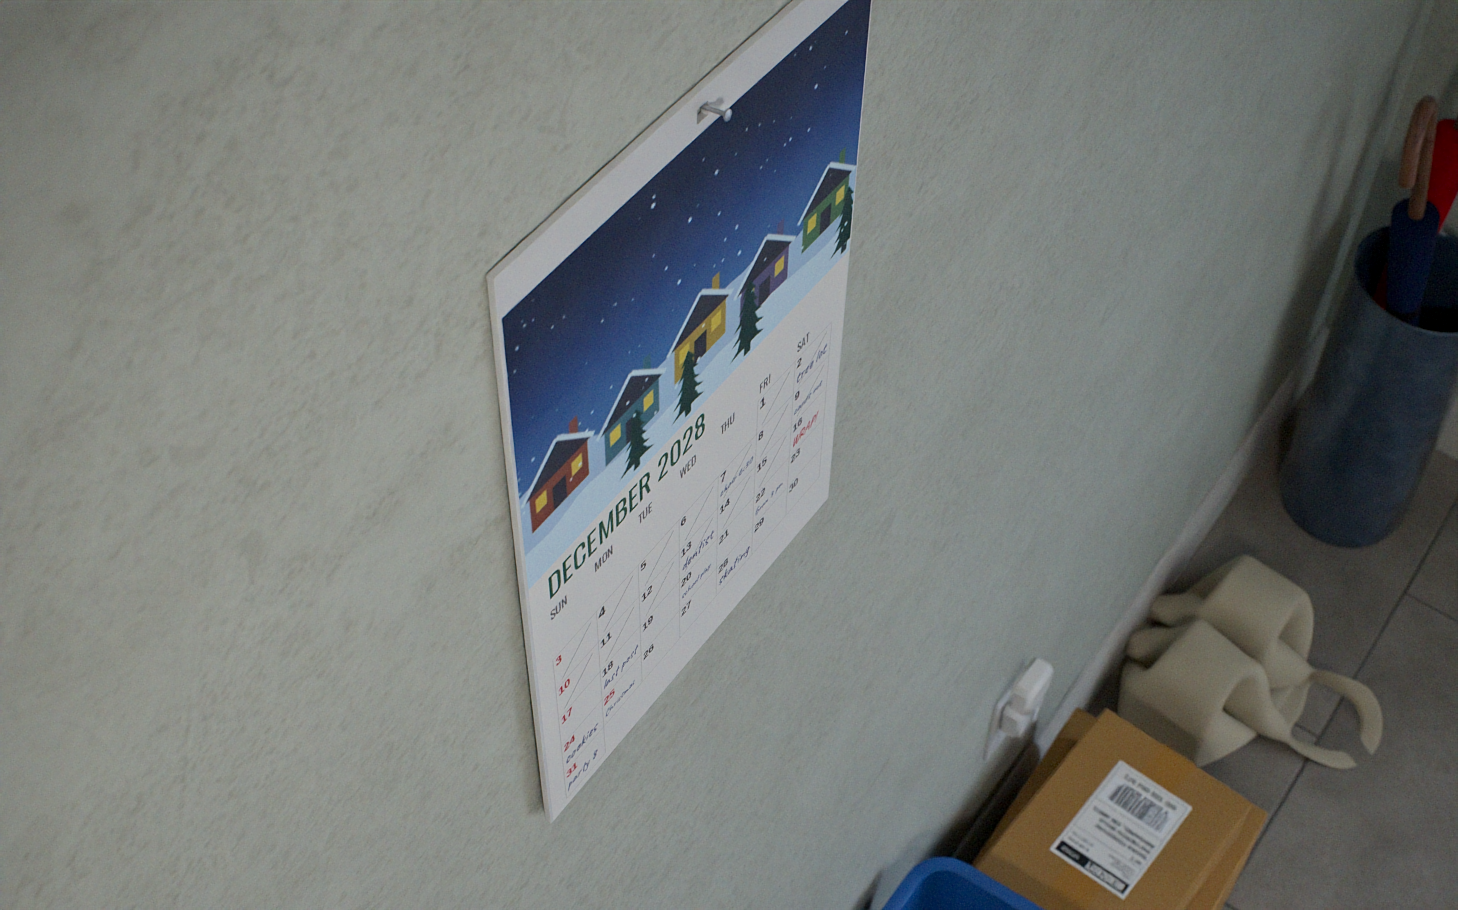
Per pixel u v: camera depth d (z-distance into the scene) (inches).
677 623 47.70
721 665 53.38
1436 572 115.62
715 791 58.49
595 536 41.21
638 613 45.27
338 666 34.99
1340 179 100.90
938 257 52.35
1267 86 76.02
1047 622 89.81
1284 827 105.14
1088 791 92.77
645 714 50.10
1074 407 74.05
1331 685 109.30
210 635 30.79
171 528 28.46
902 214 48.44
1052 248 61.20
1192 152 70.71
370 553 34.05
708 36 35.31
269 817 35.40
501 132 31.00
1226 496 115.53
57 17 21.34
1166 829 91.88
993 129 51.08
